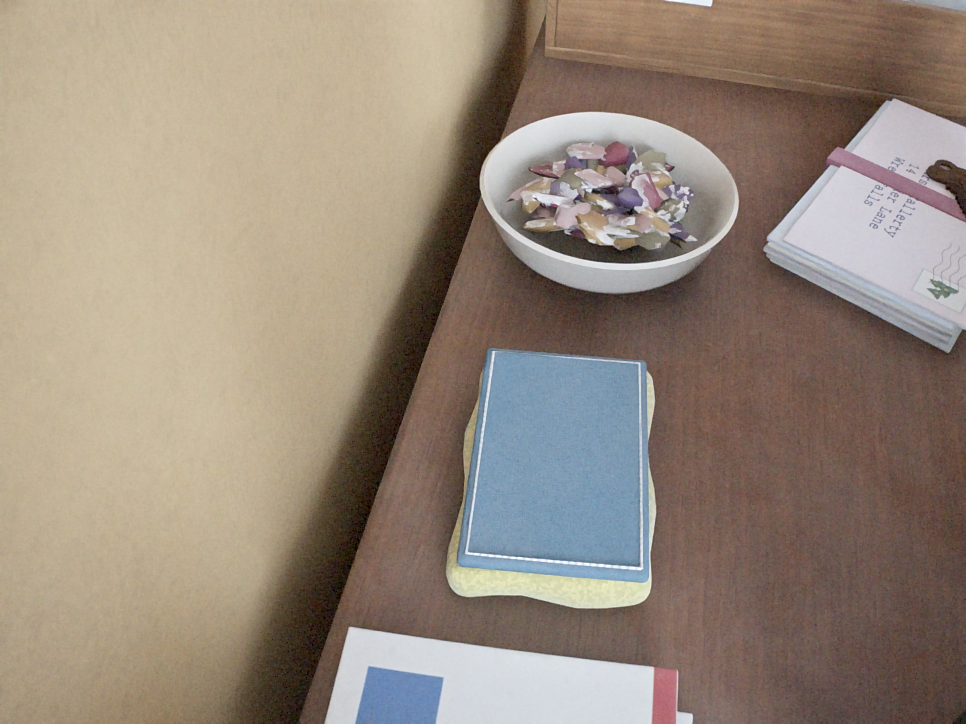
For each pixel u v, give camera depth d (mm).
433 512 315
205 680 265
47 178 156
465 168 554
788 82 510
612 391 325
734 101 504
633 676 263
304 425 326
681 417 344
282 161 266
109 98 171
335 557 395
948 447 332
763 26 489
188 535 240
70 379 174
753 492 319
